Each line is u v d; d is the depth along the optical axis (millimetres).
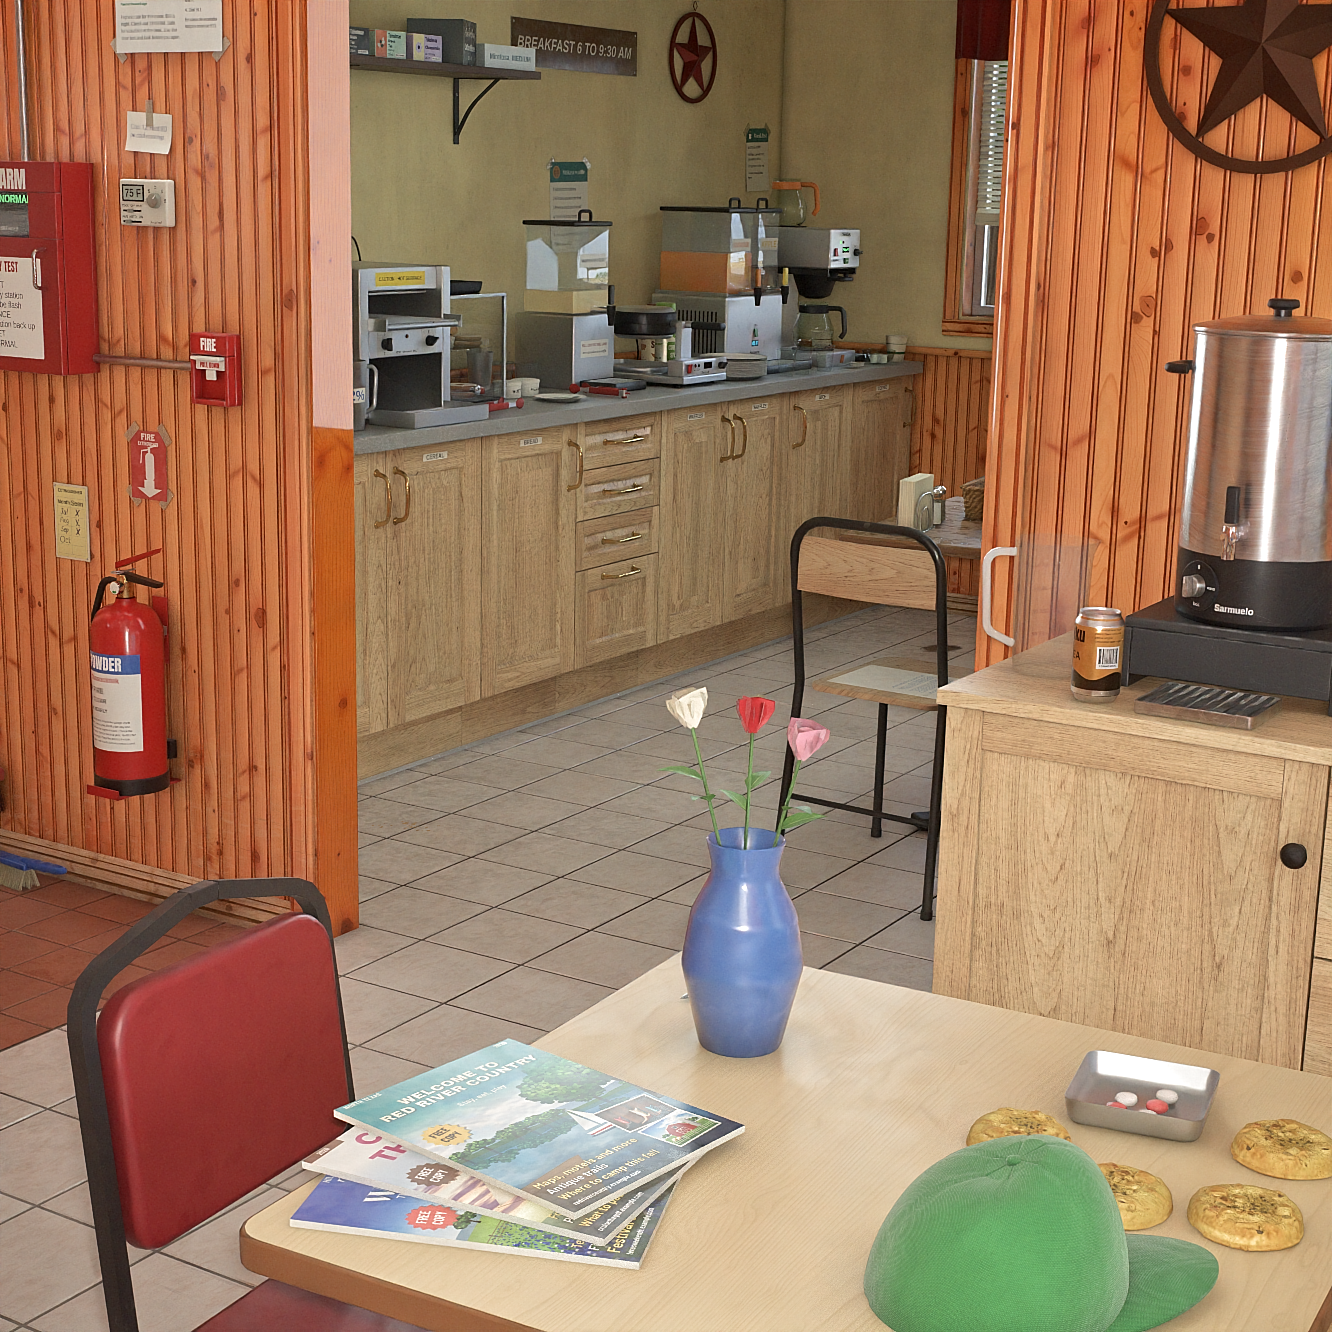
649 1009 2105
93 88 4286
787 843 5112
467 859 4944
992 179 7572
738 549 6911
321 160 4058
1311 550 2857
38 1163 3386
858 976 4264
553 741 5987
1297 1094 1941
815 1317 1541
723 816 5317
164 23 4153
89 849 4695
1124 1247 1541
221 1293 3007
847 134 7794
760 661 7044
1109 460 3305
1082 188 3252
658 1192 1705
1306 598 2871
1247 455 2840
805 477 7224
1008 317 3340
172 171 4214
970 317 7668
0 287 4379
